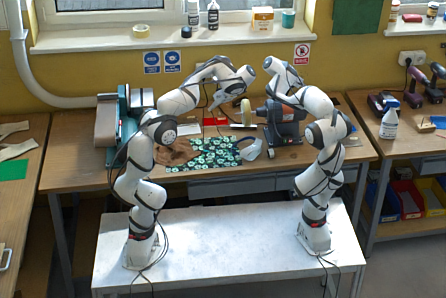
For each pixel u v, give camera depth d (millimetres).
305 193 2466
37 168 2728
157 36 3132
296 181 2483
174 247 2577
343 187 3752
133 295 3126
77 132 2995
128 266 2466
